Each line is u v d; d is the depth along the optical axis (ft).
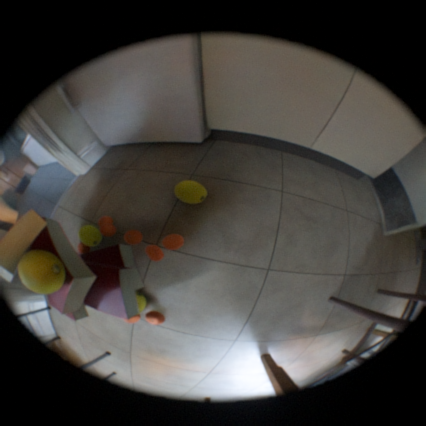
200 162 1.468
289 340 0.624
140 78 0.391
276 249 1.060
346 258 0.980
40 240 0.345
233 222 1.163
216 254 1.051
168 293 0.905
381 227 1.102
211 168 1.424
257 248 1.068
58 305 0.203
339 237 1.082
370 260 0.928
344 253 1.005
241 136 1.509
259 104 0.805
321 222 1.155
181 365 0.448
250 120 1.060
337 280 0.890
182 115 1.001
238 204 1.234
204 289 0.929
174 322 0.777
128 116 0.970
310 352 0.440
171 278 0.963
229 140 1.638
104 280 0.549
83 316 0.355
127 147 1.721
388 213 1.000
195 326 0.766
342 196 1.298
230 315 0.821
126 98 0.654
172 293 0.906
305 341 0.577
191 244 1.085
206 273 0.986
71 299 0.273
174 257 1.038
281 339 0.646
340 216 1.182
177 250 1.063
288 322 0.747
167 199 1.261
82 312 0.375
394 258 0.858
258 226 1.147
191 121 1.088
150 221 1.168
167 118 1.052
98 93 0.423
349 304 0.535
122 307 0.484
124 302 0.509
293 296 0.871
